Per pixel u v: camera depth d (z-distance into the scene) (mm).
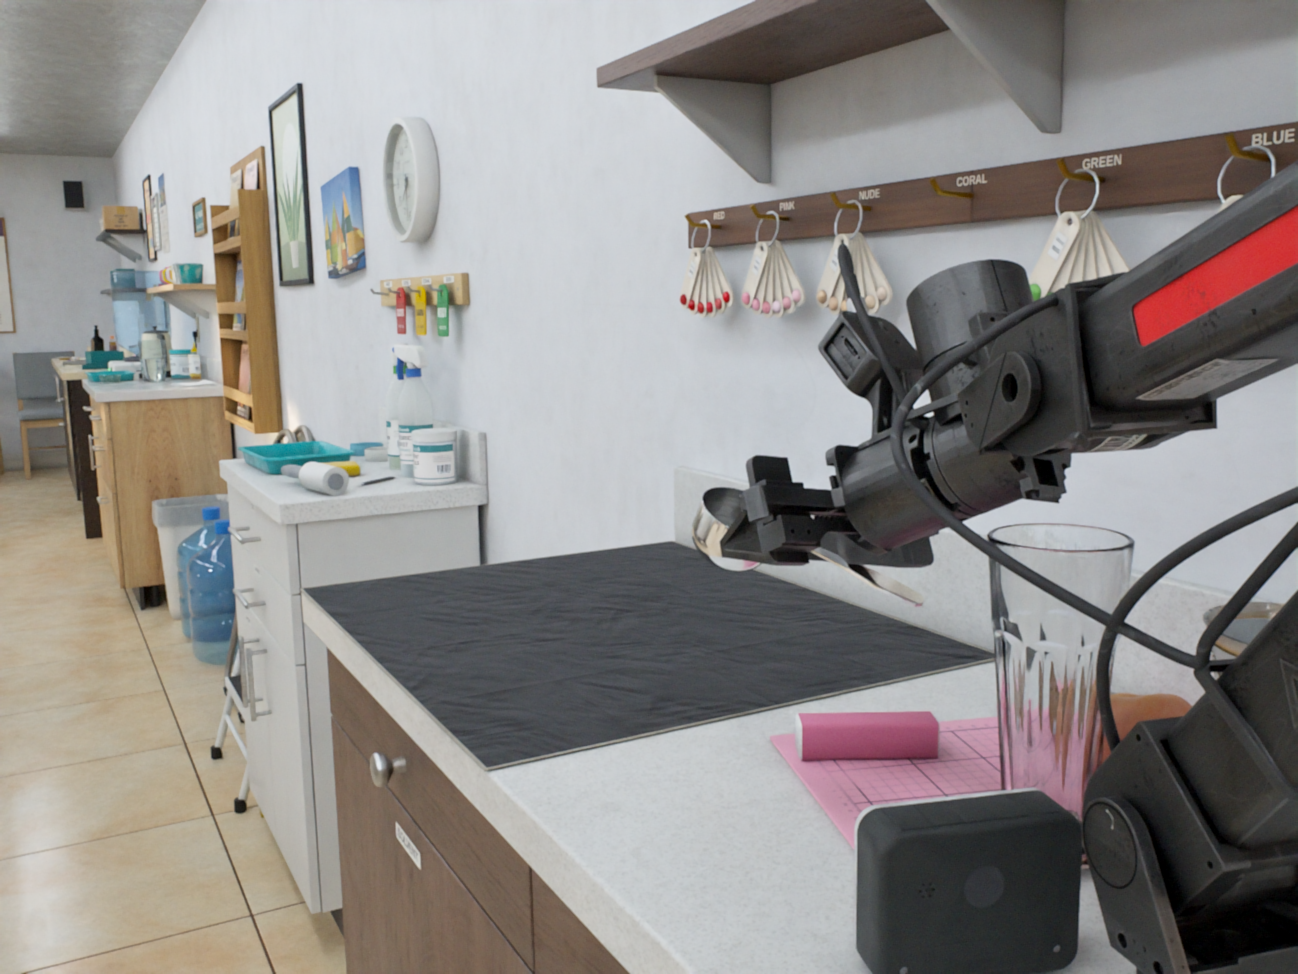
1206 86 814
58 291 8969
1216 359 399
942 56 1038
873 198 1115
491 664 1006
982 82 999
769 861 648
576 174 1724
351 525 2072
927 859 511
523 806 726
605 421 1711
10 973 2137
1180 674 855
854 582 1189
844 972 540
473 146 2090
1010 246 987
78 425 6127
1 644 4265
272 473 2344
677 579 1304
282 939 2238
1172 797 419
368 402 2889
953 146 1036
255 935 2253
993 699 903
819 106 1200
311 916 2320
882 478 597
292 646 2063
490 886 863
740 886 621
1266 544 805
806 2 931
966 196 996
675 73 1196
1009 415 498
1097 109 897
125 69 5747
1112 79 882
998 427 507
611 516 1721
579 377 1777
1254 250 375
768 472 625
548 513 1932
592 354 1729
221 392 4743
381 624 1139
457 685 952
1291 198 359
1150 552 890
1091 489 934
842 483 620
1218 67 805
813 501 609
